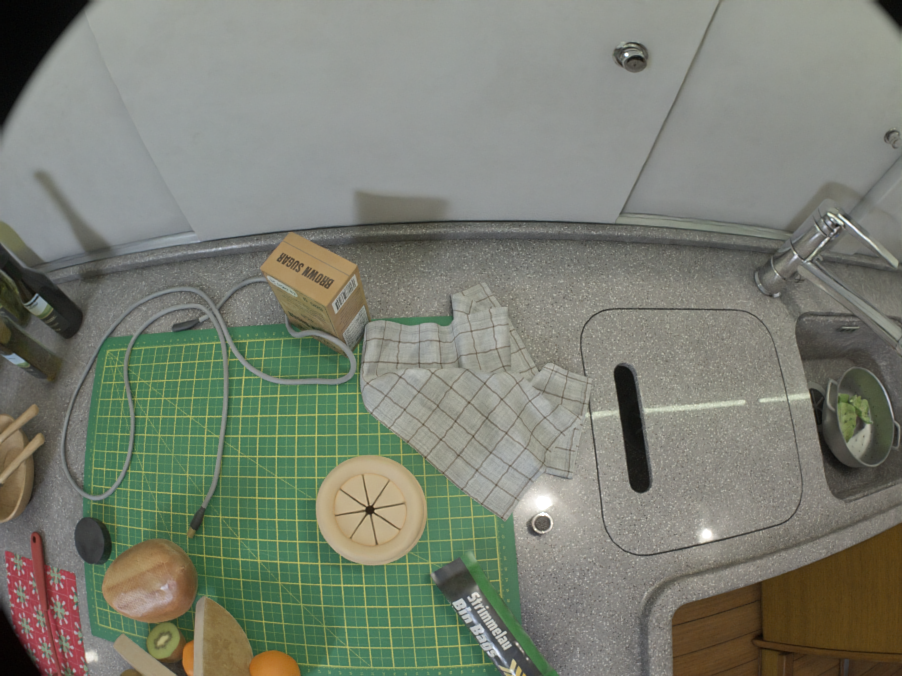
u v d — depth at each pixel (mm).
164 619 416
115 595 390
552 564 536
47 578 433
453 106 466
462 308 622
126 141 427
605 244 699
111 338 578
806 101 445
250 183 533
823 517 575
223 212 573
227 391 565
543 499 563
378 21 351
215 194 537
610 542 549
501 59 409
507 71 425
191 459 534
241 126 442
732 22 357
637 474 762
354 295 520
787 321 688
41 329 570
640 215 695
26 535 448
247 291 625
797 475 597
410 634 491
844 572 941
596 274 679
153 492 512
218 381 574
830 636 931
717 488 583
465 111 475
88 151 415
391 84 428
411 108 463
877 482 732
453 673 477
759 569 516
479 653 489
